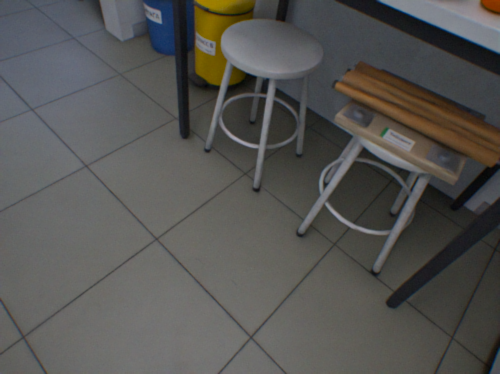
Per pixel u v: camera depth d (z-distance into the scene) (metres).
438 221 1.206
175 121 1.391
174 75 1.594
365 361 0.883
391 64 1.184
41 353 0.816
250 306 0.942
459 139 0.711
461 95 1.081
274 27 1.043
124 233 1.043
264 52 0.942
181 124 1.276
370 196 1.246
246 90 1.580
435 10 0.502
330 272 1.034
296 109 1.529
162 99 1.472
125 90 1.484
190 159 1.267
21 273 0.932
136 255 1.001
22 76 1.470
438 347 0.927
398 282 1.037
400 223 0.891
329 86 1.409
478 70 1.014
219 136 1.363
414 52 1.112
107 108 1.397
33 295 0.899
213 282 0.974
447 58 1.054
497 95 1.013
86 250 0.994
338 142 1.417
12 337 0.831
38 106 1.361
